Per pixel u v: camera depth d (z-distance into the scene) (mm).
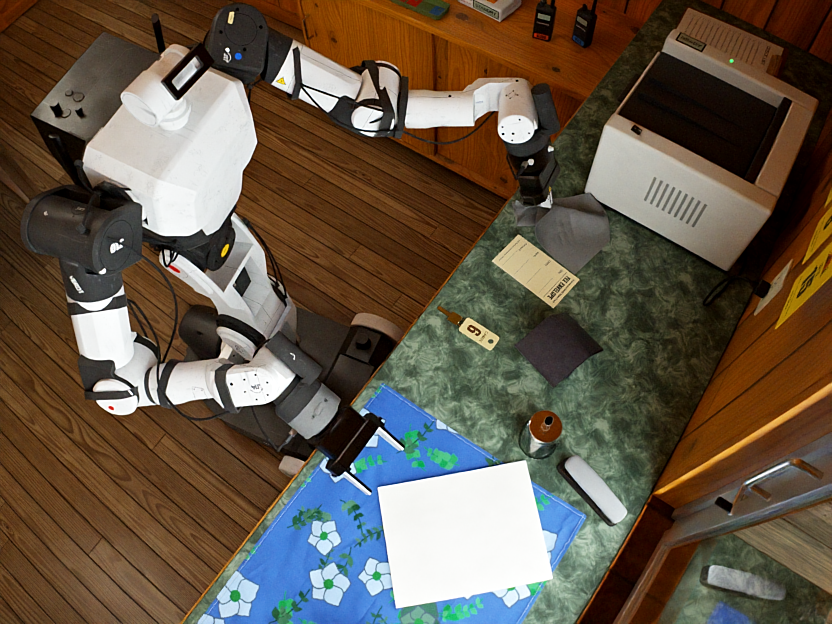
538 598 1044
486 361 1240
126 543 1989
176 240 1075
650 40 1621
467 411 1198
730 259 1250
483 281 1318
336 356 2060
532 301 1293
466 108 1125
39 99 2937
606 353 1235
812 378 628
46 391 2241
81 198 912
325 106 1132
